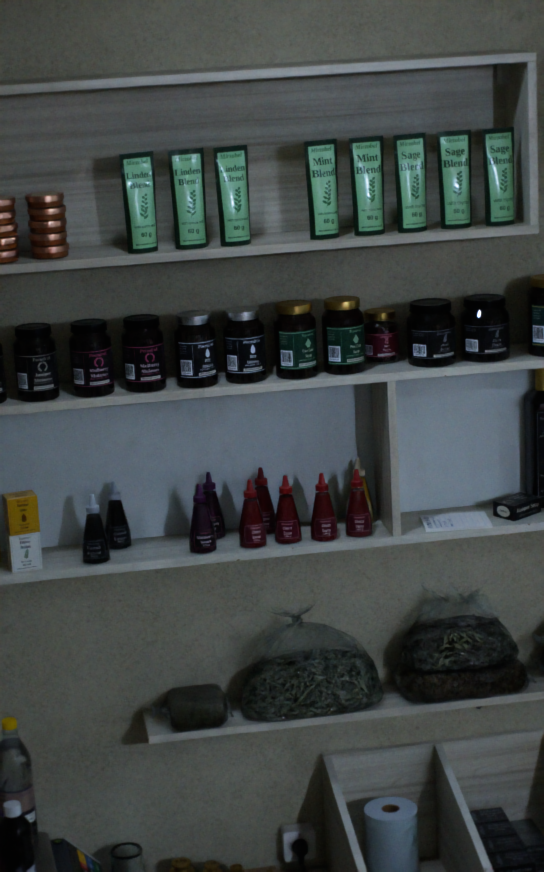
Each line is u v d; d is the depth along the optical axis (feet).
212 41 11.780
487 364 12.048
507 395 12.680
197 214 11.565
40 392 11.650
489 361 12.087
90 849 13.061
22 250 11.893
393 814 12.642
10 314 12.011
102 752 12.889
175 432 12.364
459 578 12.994
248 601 12.781
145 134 11.834
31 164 11.765
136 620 12.684
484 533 12.343
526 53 11.569
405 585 12.941
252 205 12.061
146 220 11.519
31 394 11.653
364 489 12.496
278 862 13.326
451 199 11.814
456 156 11.787
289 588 12.806
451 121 12.135
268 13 11.792
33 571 11.937
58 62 11.658
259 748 13.075
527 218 11.905
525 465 12.768
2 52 11.587
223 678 12.896
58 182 11.821
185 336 11.721
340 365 11.942
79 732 12.824
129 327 11.692
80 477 12.336
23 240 11.878
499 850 12.304
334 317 11.875
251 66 11.672
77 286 12.036
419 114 12.088
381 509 12.550
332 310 11.896
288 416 12.464
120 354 12.196
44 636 12.605
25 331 11.568
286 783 13.178
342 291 12.333
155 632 12.728
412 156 11.724
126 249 11.750
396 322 12.447
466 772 13.308
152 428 12.332
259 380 11.886
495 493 12.848
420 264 12.373
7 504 11.804
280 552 12.142
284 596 12.815
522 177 11.933
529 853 12.242
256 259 12.183
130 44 11.702
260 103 11.902
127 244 11.562
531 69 11.601
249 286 12.221
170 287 12.137
